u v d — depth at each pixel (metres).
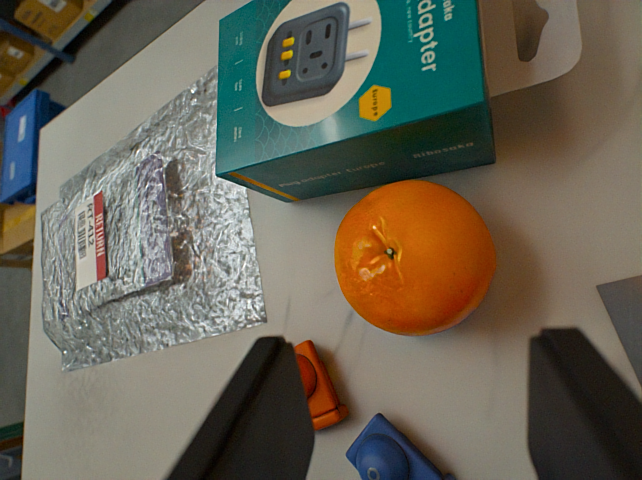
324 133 0.131
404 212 0.120
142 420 0.257
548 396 0.054
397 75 0.118
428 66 0.113
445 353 0.154
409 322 0.121
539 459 0.061
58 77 2.625
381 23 0.124
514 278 0.143
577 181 0.136
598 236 0.131
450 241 0.114
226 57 0.165
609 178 0.131
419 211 0.119
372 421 0.155
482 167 0.155
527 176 0.145
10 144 1.404
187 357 0.240
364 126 0.122
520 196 0.146
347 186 0.180
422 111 0.112
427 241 0.115
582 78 0.139
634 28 0.132
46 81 2.737
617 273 0.127
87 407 0.297
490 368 0.144
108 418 0.280
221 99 0.164
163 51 0.299
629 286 0.124
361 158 0.143
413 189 0.126
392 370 0.165
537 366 0.057
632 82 0.131
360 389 0.173
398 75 0.118
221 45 0.168
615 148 0.131
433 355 0.157
